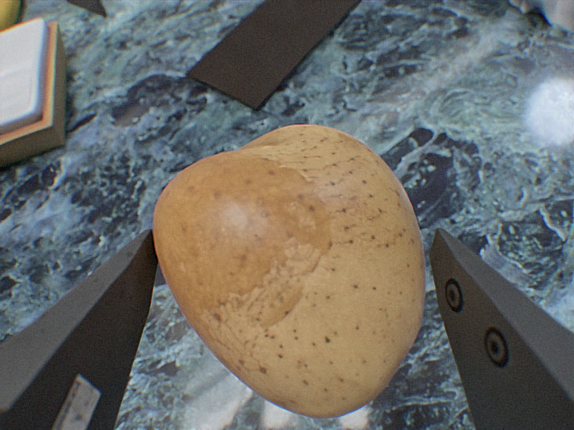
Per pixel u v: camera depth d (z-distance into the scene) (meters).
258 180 0.087
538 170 0.244
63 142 0.281
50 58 0.282
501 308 0.072
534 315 0.070
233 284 0.085
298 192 0.088
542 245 0.222
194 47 0.322
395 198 0.100
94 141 0.287
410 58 0.295
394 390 0.197
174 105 0.295
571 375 0.057
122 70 0.318
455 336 0.090
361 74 0.292
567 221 0.227
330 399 0.090
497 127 0.261
